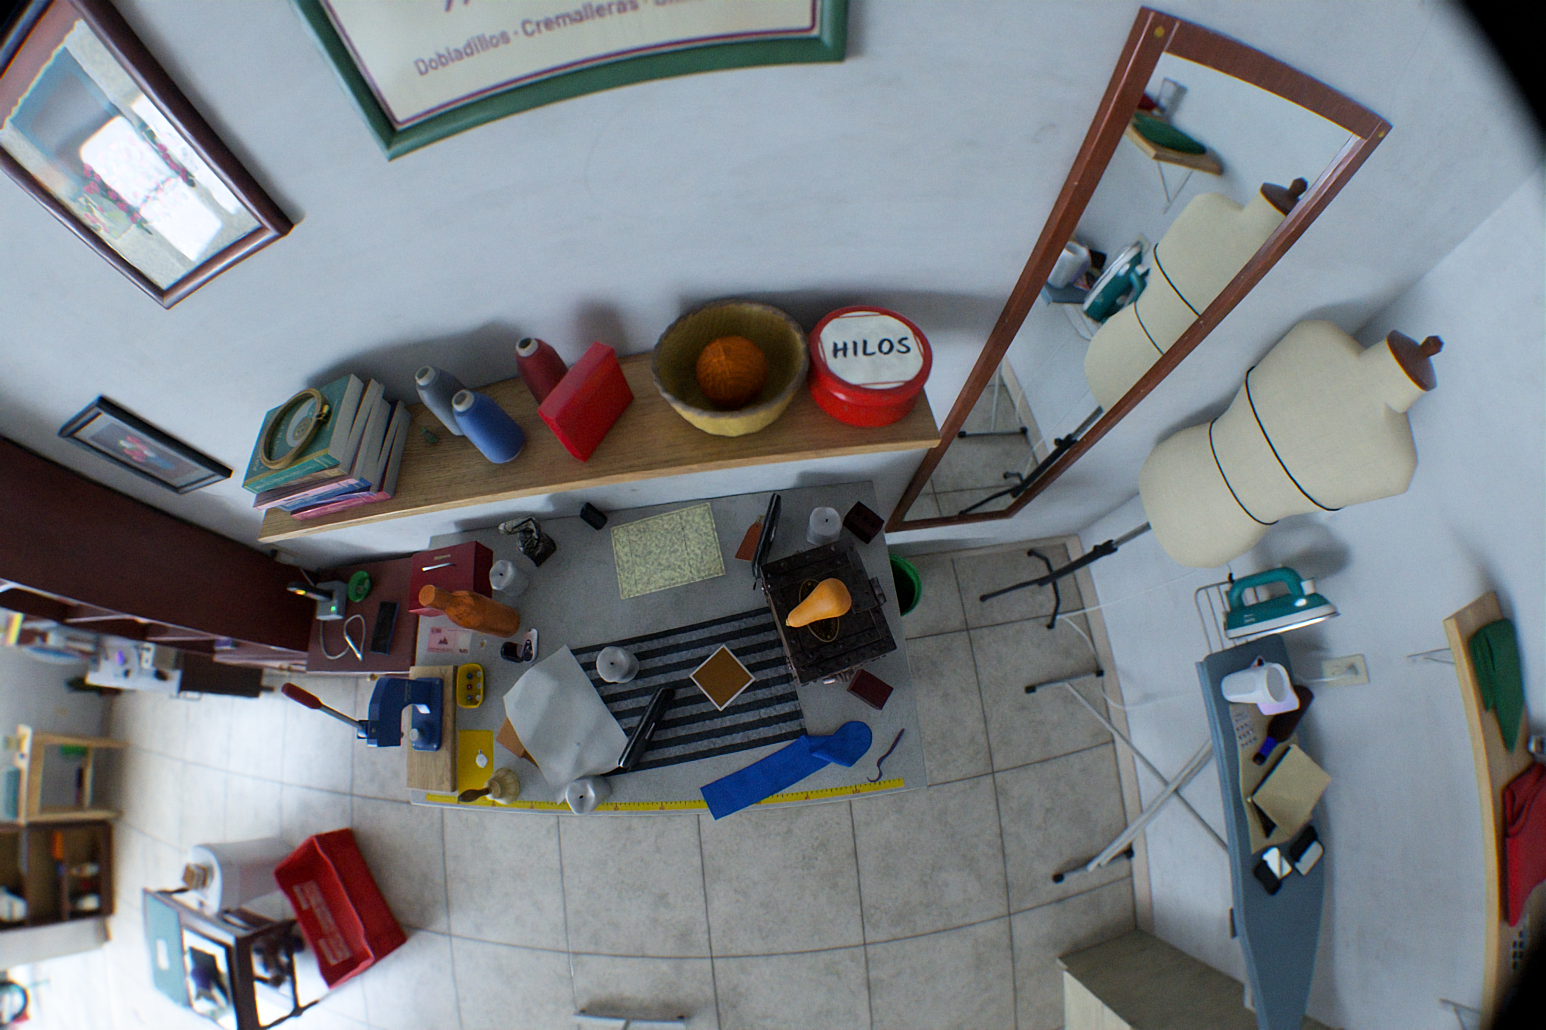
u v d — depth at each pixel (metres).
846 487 1.054
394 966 1.297
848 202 0.415
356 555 1.173
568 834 1.509
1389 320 0.429
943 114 0.320
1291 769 0.618
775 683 0.907
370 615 1.118
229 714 1.742
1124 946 1.095
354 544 1.096
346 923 1.350
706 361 0.492
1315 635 0.685
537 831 1.516
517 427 0.539
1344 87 0.173
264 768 1.630
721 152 0.357
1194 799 1.035
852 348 0.500
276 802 1.566
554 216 0.396
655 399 0.571
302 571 1.136
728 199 0.405
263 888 1.231
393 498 0.557
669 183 0.382
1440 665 0.380
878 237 0.457
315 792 1.586
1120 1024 0.775
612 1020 1.198
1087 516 1.483
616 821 1.521
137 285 0.273
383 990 1.251
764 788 0.836
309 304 0.411
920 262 0.491
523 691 0.916
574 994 1.273
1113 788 1.387
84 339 0.301
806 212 0.425
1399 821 0.406
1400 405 0.341
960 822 1.423
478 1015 1.230
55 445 0.425
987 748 1.508
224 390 0.485
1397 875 0.374
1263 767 0.662
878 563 0.983
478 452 0.568
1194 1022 0.640
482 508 0.995
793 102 0.314
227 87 0.179
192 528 0.813
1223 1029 0.567
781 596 0.812
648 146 0.343
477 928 1.373
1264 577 0.705
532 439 0.567
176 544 0.763
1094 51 0.241
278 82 0.197
